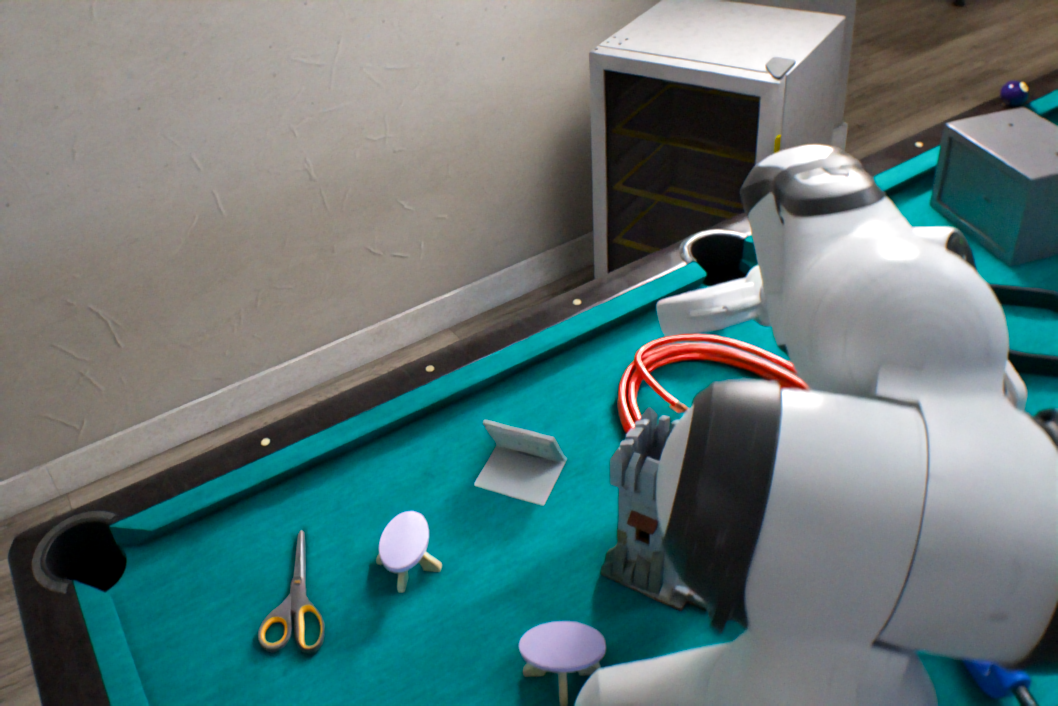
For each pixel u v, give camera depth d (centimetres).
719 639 110.4
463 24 247.9
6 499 250.9
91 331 241.2
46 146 214.7
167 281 244.3
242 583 129.4
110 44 210.6
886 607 39.2
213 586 129.7
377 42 239.5
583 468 136.7
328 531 134.7
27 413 243.7
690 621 113.1
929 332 43.7
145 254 238.1
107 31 209.0
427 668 114.1
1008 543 37.4
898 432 40.6
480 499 135.1
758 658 44.7
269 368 271.3
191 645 122.2
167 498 139.5
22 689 207.8
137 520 136.7
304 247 257.9
